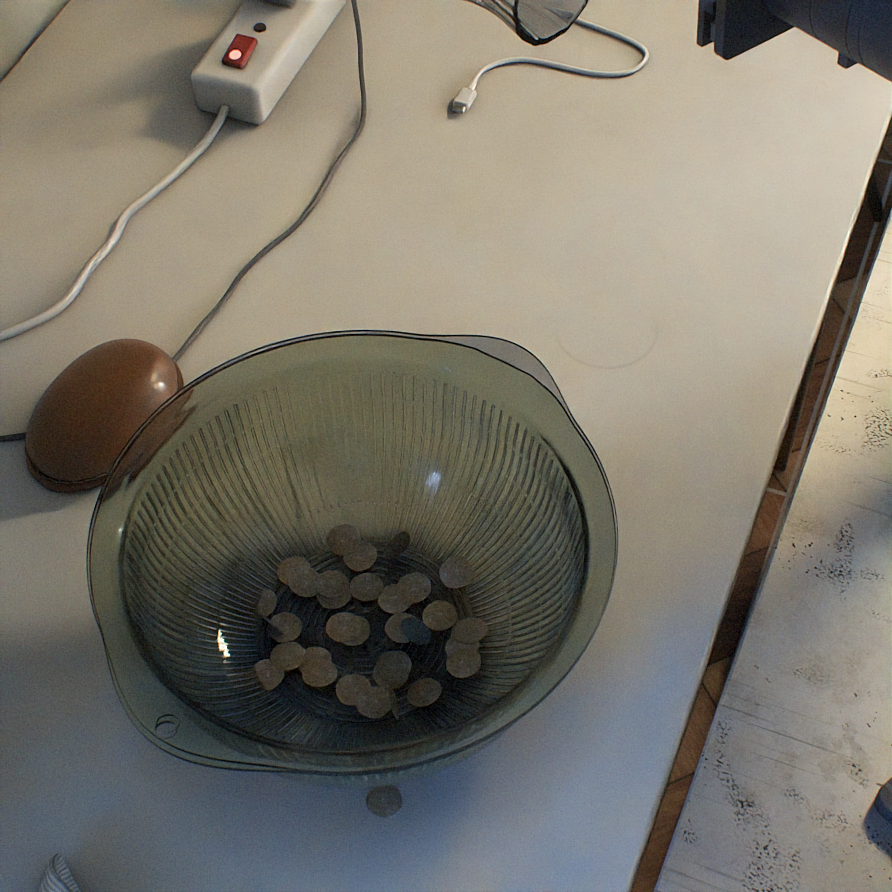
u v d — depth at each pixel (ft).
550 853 2.463
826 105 3.503
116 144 3.471
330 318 3.149
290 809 2.516
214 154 3.445
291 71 3.550
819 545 2.806
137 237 3.296
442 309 3.157
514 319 3.138
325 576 2.731
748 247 3.245
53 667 2.680
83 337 3.131
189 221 3.322
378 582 2.727
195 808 2.520
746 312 3.137
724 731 2.590
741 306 3.147
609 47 3.638
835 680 2.643
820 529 2.827
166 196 3.368
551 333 3.113
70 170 3.423
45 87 3.591
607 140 3.448
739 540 2.810
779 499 5.840
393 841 2.480
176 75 3.608
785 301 3.153
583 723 2.598
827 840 2.473
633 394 3.016
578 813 2.503
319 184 3.382
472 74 3.590
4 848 2.485
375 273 3.221
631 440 2.949
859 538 2.814
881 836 2.475
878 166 6.903
